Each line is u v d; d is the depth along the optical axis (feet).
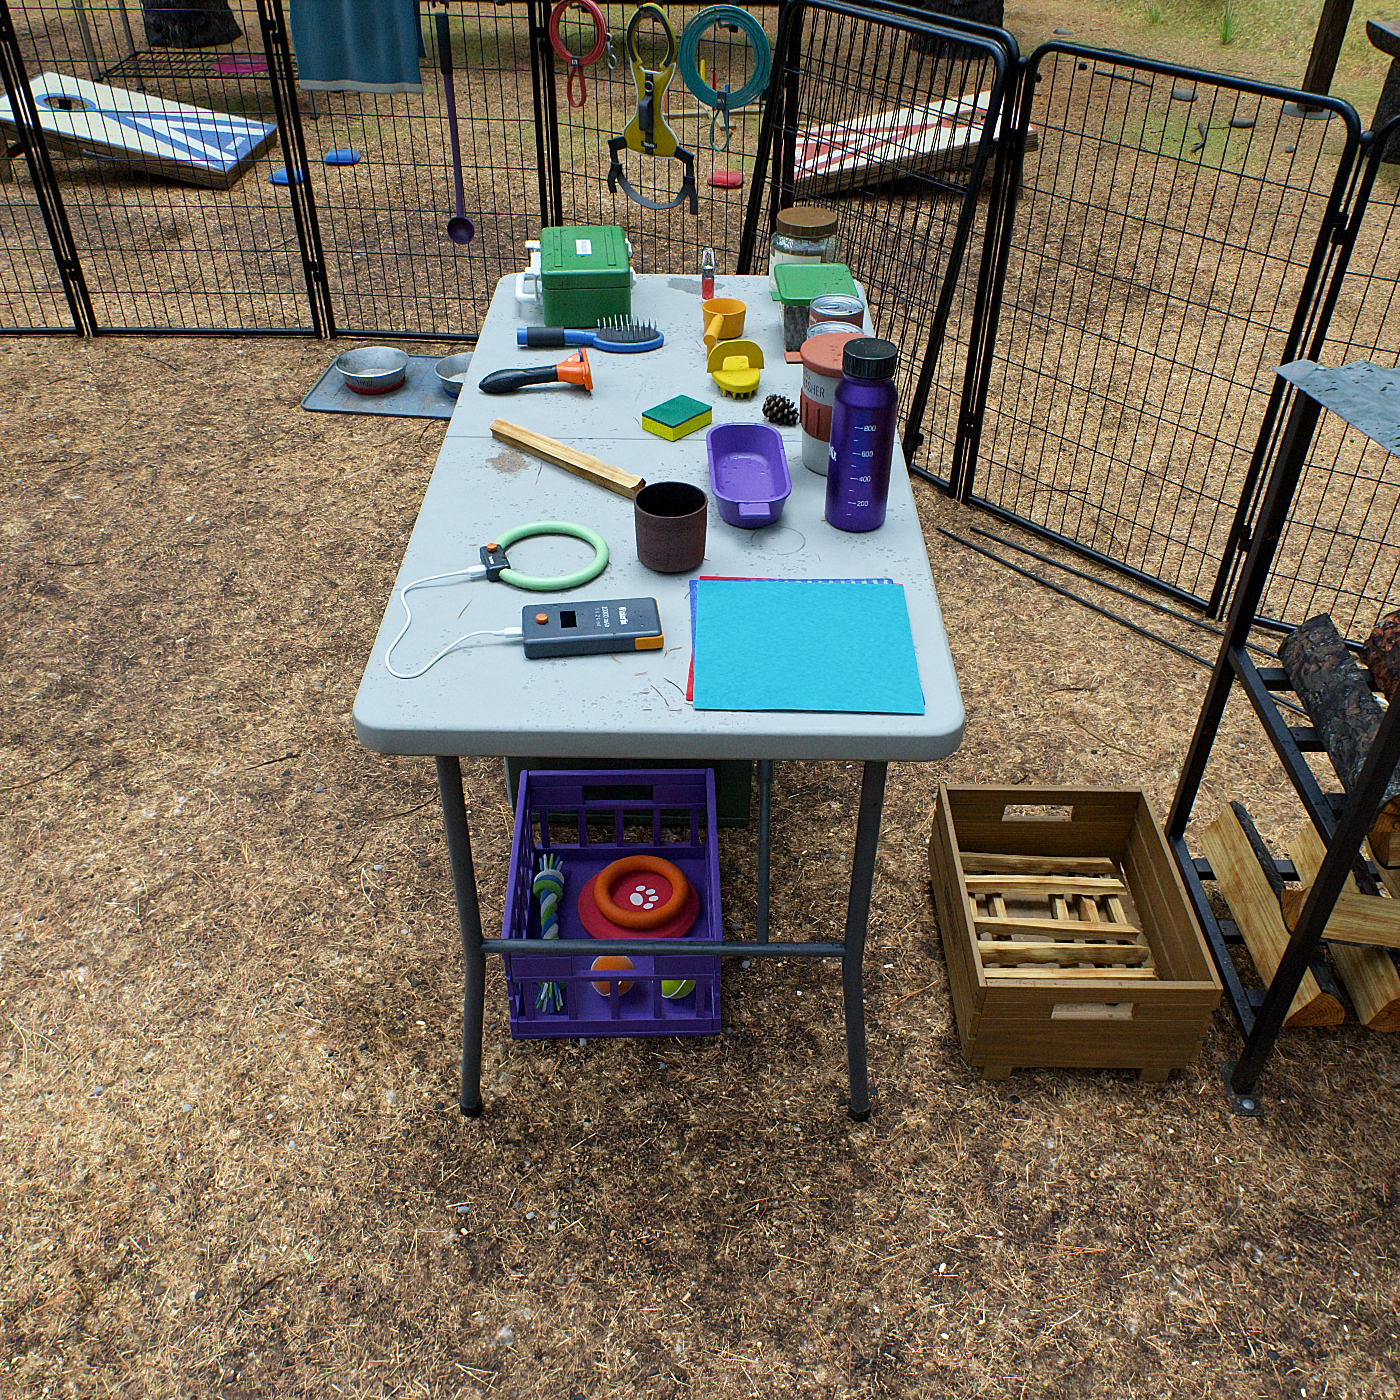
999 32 8.393
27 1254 5.383
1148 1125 5.925
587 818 7.362
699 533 4.861
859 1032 5.552
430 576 4.914
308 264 12.150
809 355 5.296
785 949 5.258
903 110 17.111
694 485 5.479
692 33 10.003
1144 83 20.519
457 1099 5.985
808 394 5.387
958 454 10.091
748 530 5.202
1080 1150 5.821
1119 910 6.665
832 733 4.242
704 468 5.594
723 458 5.619
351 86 11.150
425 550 5.056
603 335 6.517
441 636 4.615
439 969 6.575
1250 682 5.956
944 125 16.319
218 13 21.683
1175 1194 5.659
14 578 9.279
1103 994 5.726
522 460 5.625
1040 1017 5.824
